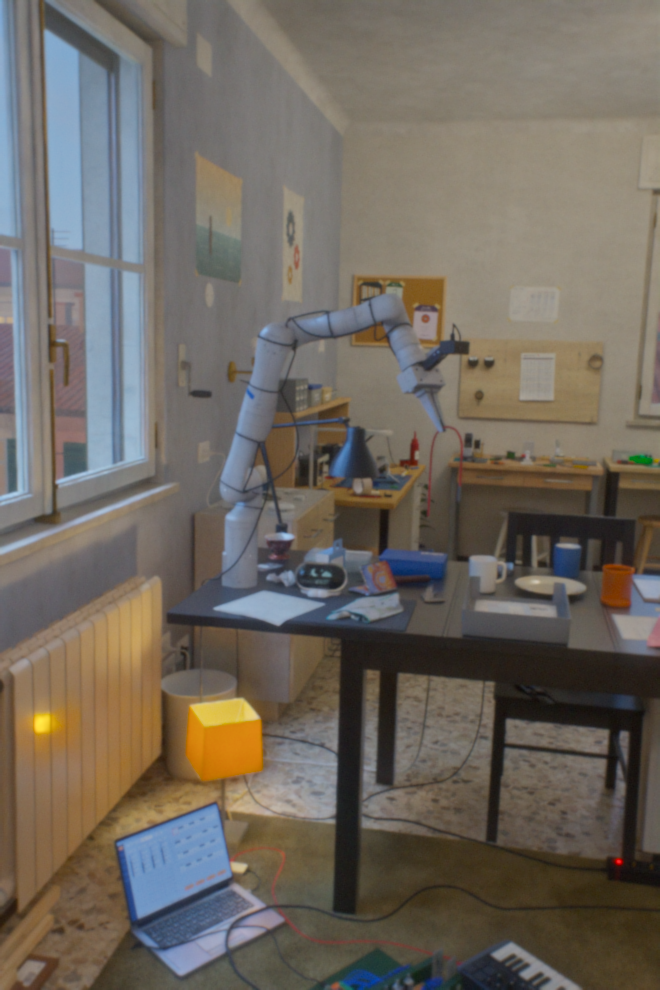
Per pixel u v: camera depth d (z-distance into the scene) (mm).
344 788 2371
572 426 5973
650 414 5898
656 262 5757
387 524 4263
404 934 2348
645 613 2505
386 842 2769
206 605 2457
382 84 5006
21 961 2178
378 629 2294
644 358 5854
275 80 4372
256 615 2367
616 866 2609
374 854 2706
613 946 2332
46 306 2439
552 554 3117
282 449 4278
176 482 3326
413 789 3125
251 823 2854
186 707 3086
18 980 2146
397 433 6197
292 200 4804
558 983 2138
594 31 4101
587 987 2185
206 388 3659
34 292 2398
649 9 3830
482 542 6198
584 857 2724
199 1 3357
